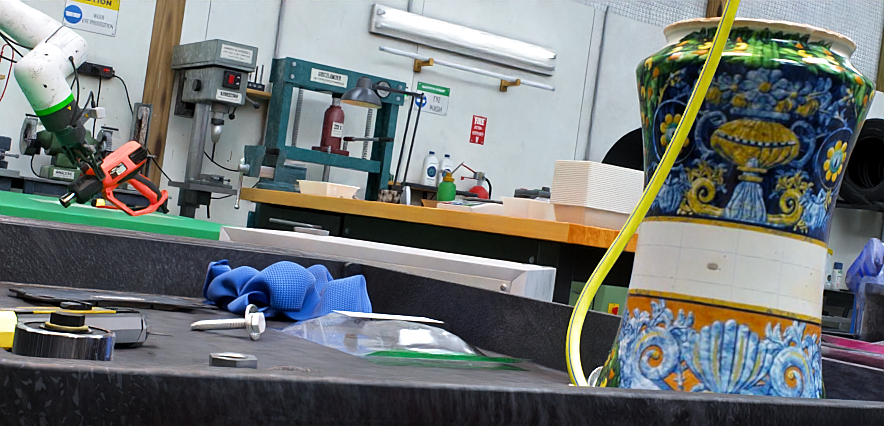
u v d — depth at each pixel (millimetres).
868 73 8662
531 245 2645
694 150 638
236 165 5770
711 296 628
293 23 5891
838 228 8384
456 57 6454
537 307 1135
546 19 6786
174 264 1308
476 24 6514
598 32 7012
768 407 514
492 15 6571
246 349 946
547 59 6765
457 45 6372
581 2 7085
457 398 420
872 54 8674
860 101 636
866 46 8629
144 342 902
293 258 1391
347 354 1009
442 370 988
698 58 629
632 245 2566
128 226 2633
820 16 8305
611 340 1040
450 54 6431
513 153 6717
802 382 630
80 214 2581
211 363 759
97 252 1259
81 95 5325
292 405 383
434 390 414
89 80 5341
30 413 339
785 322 628
